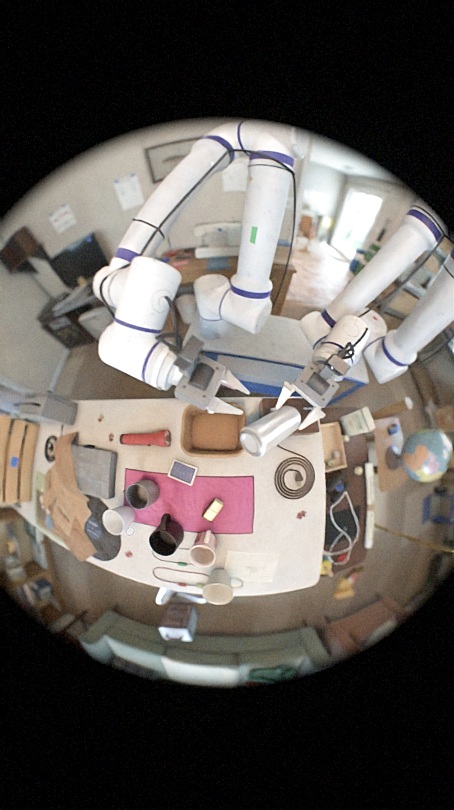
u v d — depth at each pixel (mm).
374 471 721
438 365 1090
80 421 554
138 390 1421
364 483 661
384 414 794
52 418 434
